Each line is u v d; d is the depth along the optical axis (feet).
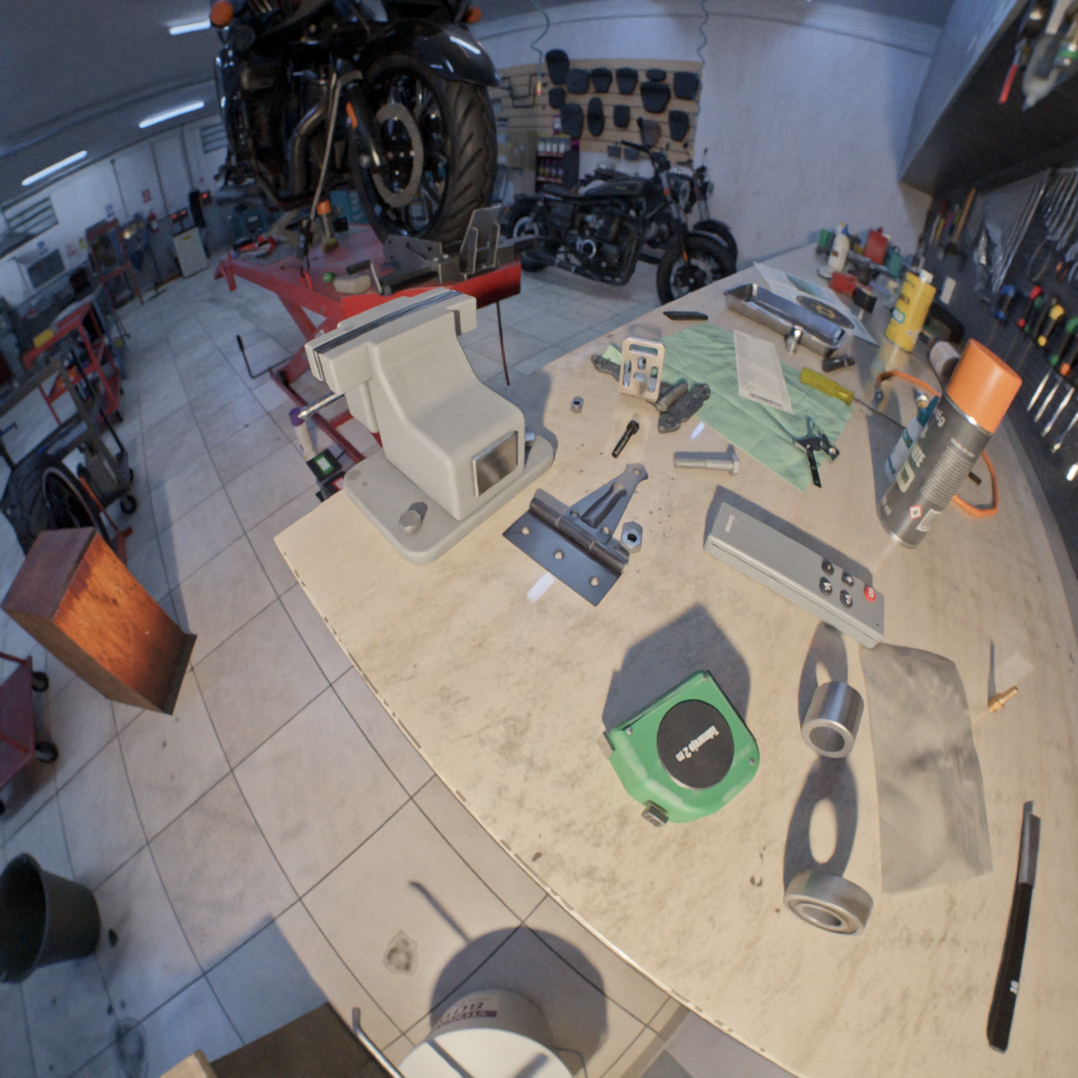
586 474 1.208
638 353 1.300
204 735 3.222
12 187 7.274
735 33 6.958
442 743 0.733
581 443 1.302
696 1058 1.282
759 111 8.341
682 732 0.624
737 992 0.409
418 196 20.610
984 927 0.311
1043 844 0.350
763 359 1.785
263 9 1.566
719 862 0.571
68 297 14.510
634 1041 1.764
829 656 0.812
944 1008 0.249
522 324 8.852
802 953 0.427
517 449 1.062
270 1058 1.026
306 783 3.074
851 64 5.308
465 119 2.375
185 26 4.970
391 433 1.043
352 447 5.954
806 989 0.379
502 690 0.803
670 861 0.584
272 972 1.972
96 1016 1.157
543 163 14.492
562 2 9.169
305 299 3.794
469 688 0.805
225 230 21.447
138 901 2.017
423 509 1.054
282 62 2.208
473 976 2.171
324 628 4.084
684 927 0.505
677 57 8.966
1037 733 0.530
